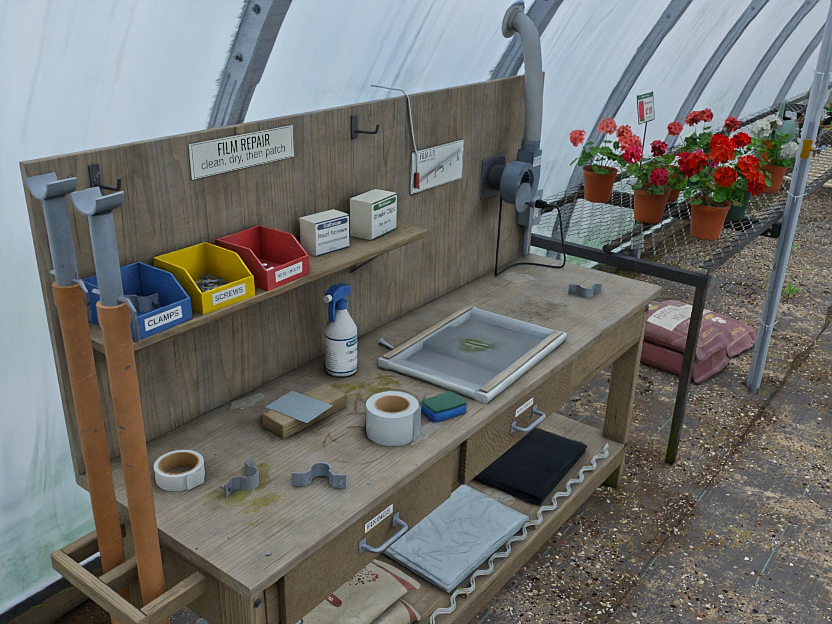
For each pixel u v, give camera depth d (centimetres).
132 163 158.8
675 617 247.6
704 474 317.3
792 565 270.6
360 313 230.8
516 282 276.4
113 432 172.5
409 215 237.1
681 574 265.2
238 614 149.5
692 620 246.7
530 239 302.5
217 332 188.8
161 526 154.5
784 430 349.5
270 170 188.4
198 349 185.5
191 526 154.7
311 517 158.1
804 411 364.9
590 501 299.8
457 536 243.3
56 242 127.7
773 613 250.2
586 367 247.6
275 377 209.1
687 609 250.8
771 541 281.6
